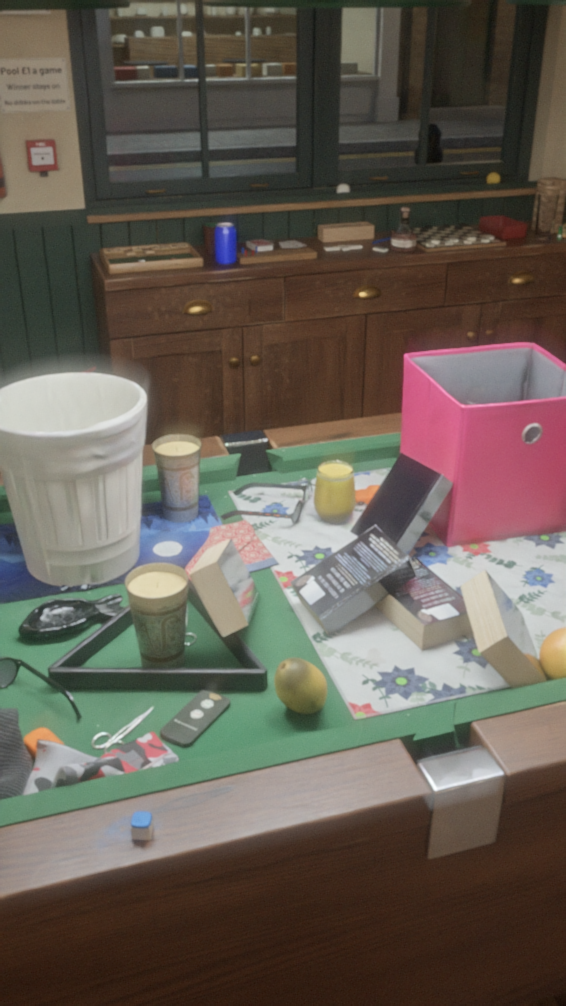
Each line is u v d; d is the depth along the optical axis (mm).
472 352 1851
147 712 1332
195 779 1170
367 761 1196
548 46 3384
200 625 1519
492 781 1170
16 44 2837
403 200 3393
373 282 3166
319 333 3194
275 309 3107
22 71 2872
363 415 3393
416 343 3331
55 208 3084
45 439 1440
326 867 1167
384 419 2144
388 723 1258
